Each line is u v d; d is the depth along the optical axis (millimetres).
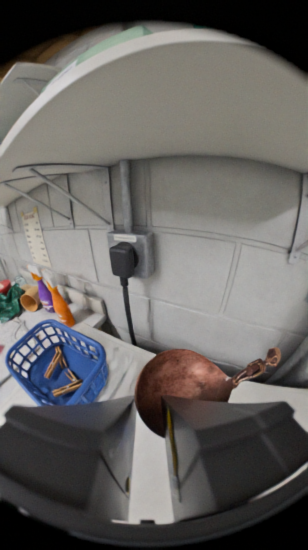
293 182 163
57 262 615
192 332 455
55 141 110
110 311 597
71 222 448
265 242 249
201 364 124
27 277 874
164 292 427
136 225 365
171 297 425
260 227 240
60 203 439
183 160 242
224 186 236
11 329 492
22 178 251
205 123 96
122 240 351
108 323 659
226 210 258
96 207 387
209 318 401
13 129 60
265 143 102
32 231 603
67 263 579
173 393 109
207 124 98
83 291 620
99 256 475
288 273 248
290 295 264
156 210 323
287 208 194
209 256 321
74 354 343
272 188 192
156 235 355
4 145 74
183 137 143
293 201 181
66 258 566
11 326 504
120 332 643
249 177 204
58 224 493
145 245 332
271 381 322
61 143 121
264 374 401
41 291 553
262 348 362
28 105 185
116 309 571
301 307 257
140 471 132
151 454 162
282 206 198
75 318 583
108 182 326
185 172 254
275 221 219
